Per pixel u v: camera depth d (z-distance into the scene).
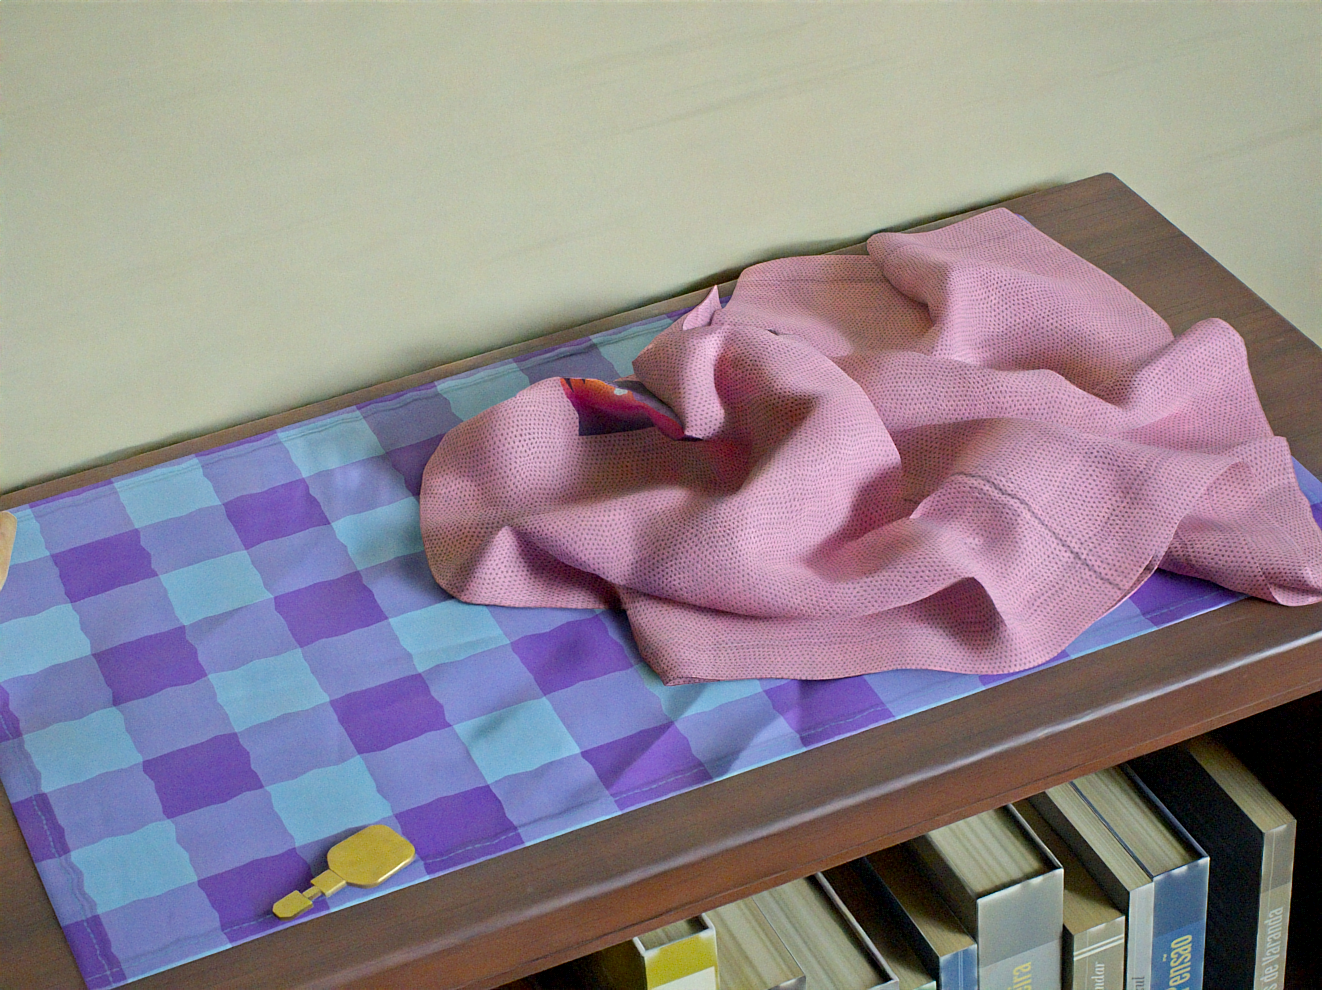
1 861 0.960
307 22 1.100
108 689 1.028
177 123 1.101
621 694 1.005
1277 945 1.174
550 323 1.217
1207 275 1.194
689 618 1.029
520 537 1.048
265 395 1.180
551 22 1.142
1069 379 1.135
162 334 1.146
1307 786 1.195
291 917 0.924
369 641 1.039
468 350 1.208
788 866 0.959
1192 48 1.276
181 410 1.168
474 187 1.168
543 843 0.948
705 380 1.082
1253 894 1.156
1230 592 1.024
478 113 1.151
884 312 1.184
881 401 1.084
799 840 0.955
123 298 1.131
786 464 1.036
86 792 0.984
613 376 1.165
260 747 0.996
